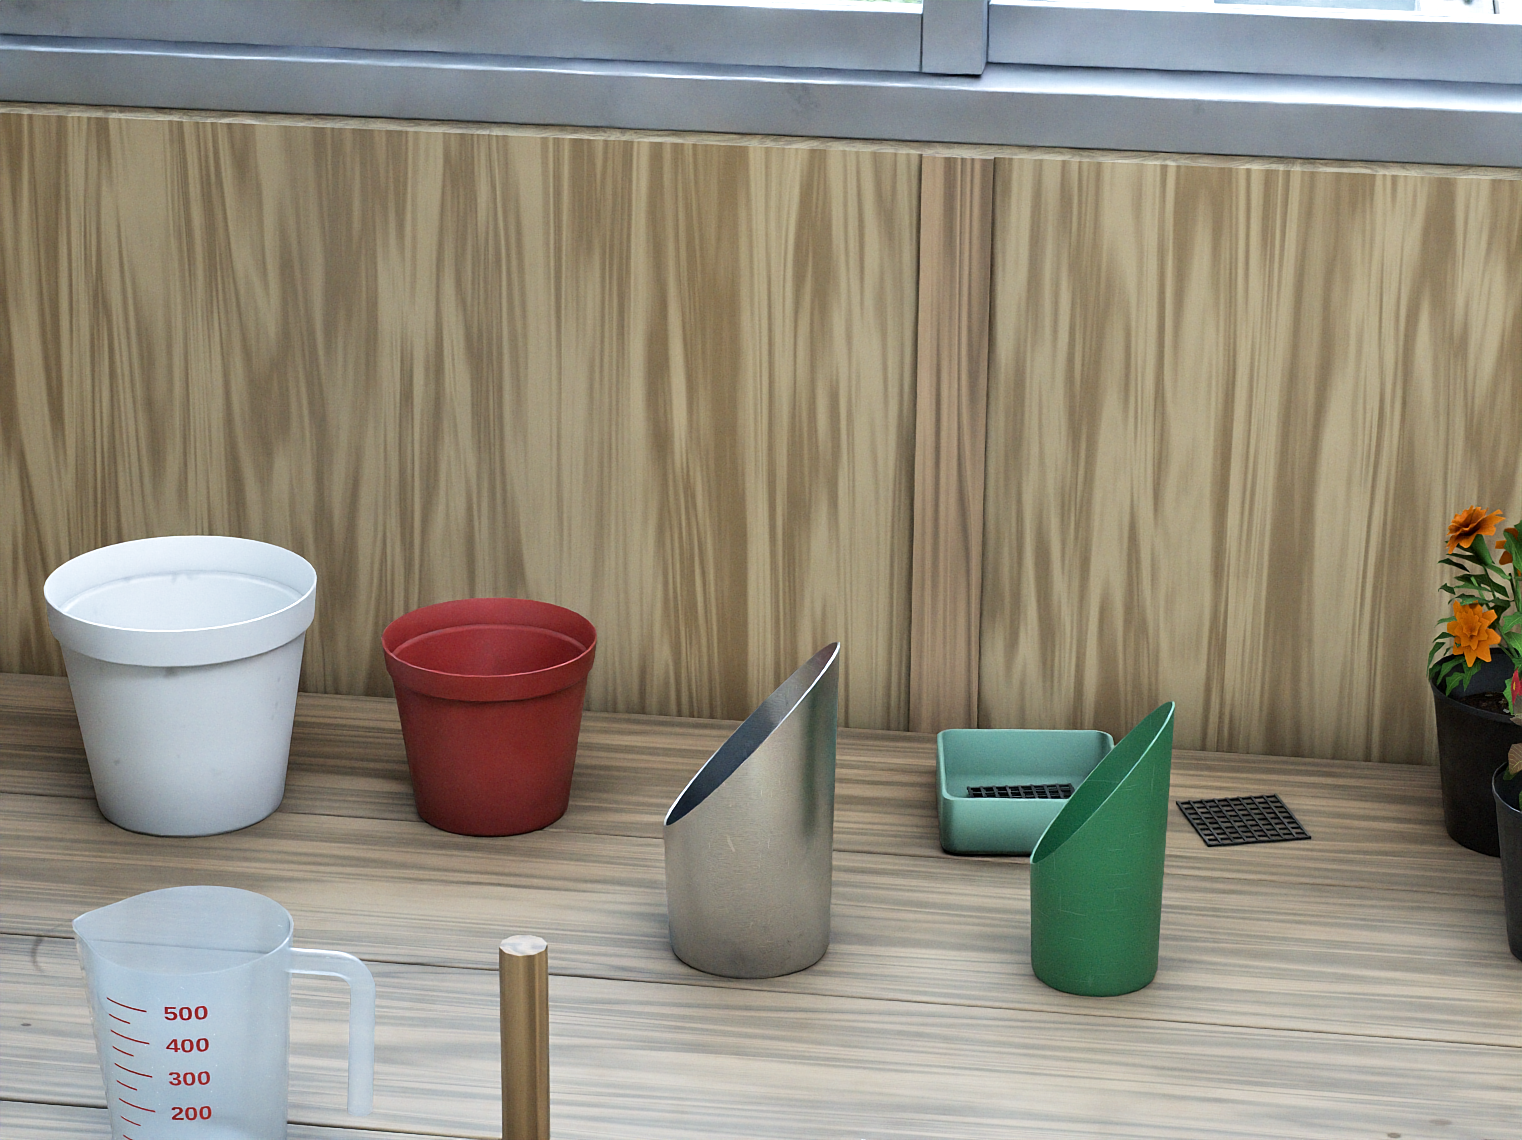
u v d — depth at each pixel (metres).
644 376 2.239
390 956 2.000
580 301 2.229
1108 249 2.171
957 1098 1.860
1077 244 2.173
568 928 2.032
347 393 2.271
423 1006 1.947
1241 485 2.208
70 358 2.290
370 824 2.155
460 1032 1.920
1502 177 2.128
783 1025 1.930
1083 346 2.193
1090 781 1.991
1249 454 2.201
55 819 2.158
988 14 2.217
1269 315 2.171
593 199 2.207
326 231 2.238
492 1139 1.821
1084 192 2.162
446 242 2.229
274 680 2.118
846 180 2.180
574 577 2.290
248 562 2.203
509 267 2.229
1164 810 1.944
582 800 2.188
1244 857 2.122
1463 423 2.175
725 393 2.235
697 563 2.275
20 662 2.365
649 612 2.290
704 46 2.214
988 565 2.248
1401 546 2.206
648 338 2.231
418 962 1.994
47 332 2.286
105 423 2.301
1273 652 2.240
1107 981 1.957
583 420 2.255
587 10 2.217
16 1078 1.872
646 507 2.267
